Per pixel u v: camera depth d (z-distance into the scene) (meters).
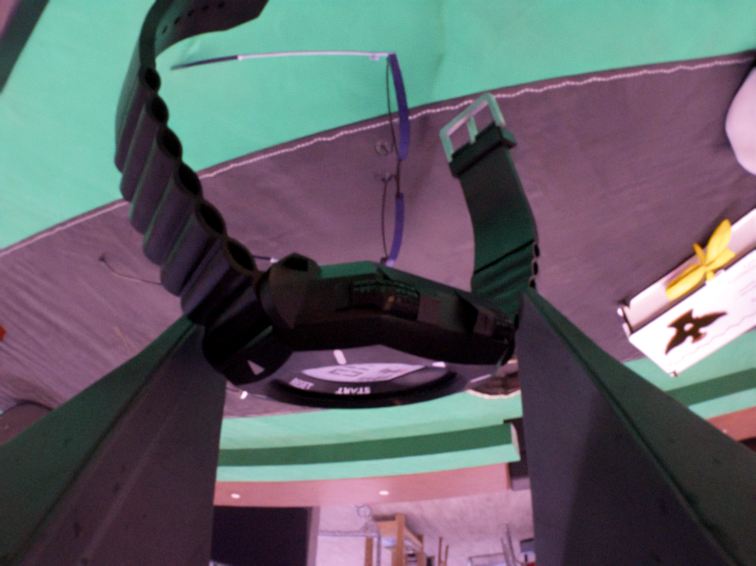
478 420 0.509
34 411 0.553
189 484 0.074
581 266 0.326
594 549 0.056
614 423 0.056
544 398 0.080
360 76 0.233
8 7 0.169
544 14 0.201
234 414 0.520
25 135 0.255
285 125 0.256
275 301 0.058
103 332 0.414
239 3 0.103
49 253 0.336
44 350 0.452
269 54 0.194
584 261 0.322
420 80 0.234
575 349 0.071
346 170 0.277
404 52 0.223
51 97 0.236
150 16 0.070
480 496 2.978
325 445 0.565
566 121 0.243
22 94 0.233
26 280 0.364
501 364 0.083
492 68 0.226
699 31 0.193
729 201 0.271
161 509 0.062
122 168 0.078
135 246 0.328
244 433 0.561
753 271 0.274
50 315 0.401
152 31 0.068
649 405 0.055
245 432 0.558
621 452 0.053
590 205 0.285
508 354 0.084
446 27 0.211
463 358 0.067
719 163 0.250
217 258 0.062
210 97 0.243
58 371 0.485
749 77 0.197
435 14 0.207
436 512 3.282
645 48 0.205
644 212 0.286
